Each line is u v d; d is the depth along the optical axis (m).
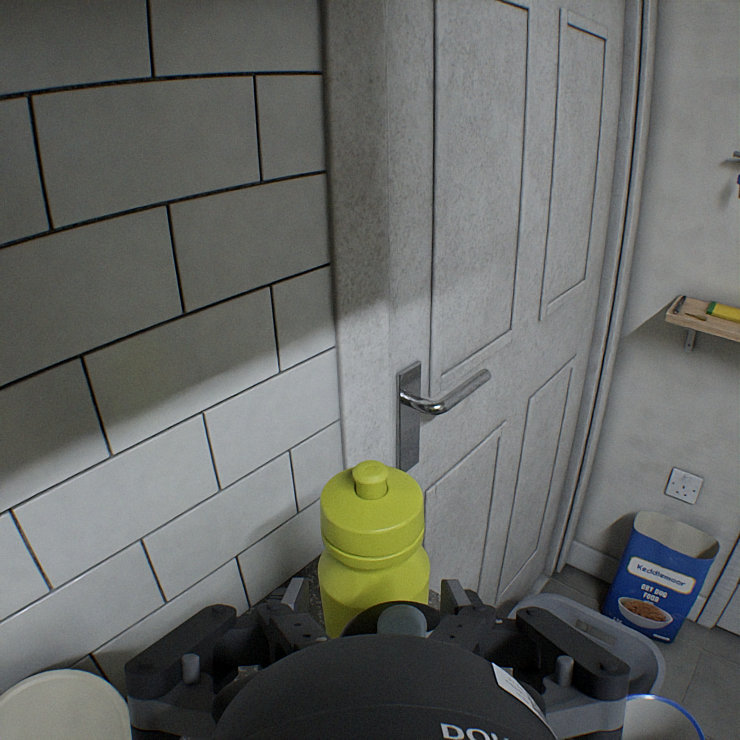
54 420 0.296
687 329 1.056
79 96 0.251
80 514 0.325
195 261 0.345
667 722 0.300
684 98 0.979
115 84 0.270
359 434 0.535
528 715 0.081
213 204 0.342
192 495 0.399
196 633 0.149
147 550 0.378
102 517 0.340
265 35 0.327
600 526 1.527
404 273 0.593
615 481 1.441
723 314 1.022
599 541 1.548
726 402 1.153
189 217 0.331
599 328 1.224
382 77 0.414
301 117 0.374
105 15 0.244
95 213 0.282
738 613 1.291
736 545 1.229
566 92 0.786
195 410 0.380
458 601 0.190
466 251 0.681
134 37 0.262
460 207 0.641
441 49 0.518
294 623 0.152
